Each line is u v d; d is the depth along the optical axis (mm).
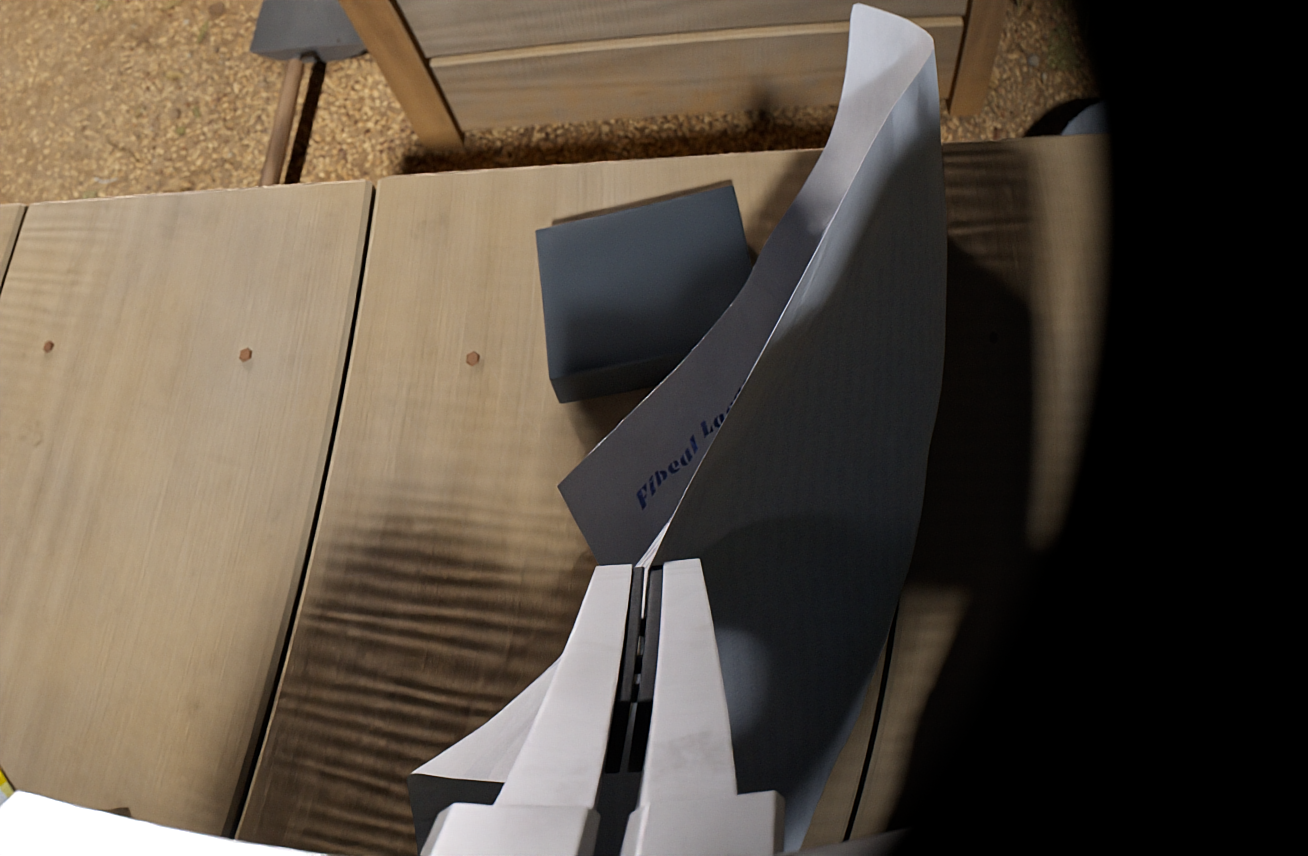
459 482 276
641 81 1018
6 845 66
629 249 252
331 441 314
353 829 234
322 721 261
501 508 264
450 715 238
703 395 213
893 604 159
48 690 321
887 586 160
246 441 330
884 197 148
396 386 306
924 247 158
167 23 1723
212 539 317
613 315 246
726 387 212
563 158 1141
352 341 331
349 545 288
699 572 98
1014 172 185
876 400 165
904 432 164
